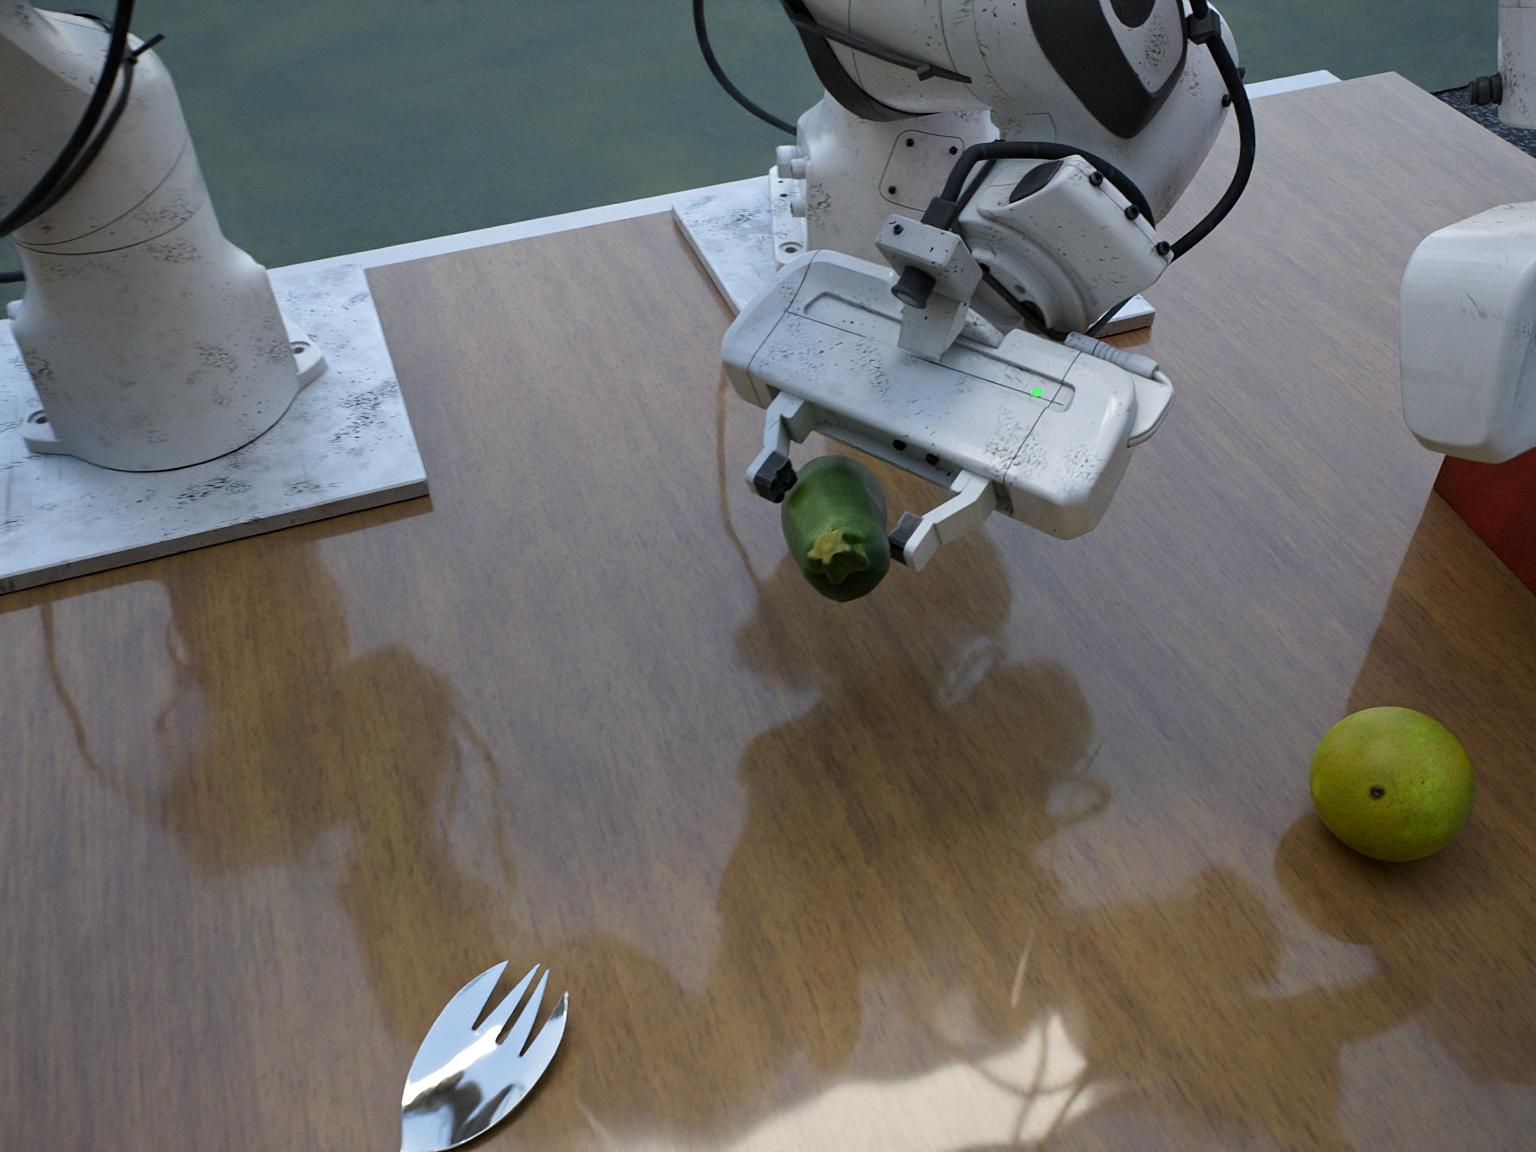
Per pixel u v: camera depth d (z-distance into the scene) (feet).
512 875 2.186
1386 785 2.060
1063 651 2.519
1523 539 2.609
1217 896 2.147
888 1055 1.965
